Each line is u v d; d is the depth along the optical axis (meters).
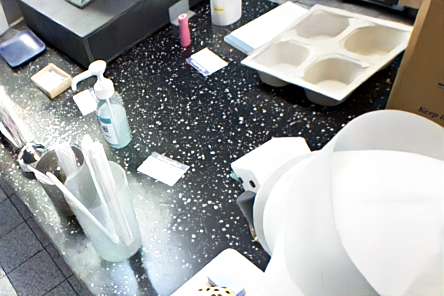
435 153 0.210
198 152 0.818
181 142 0.847
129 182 0.834
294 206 0.207
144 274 0.708
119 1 1.034
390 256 0.165
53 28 1.129
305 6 2.150
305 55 0.825
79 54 1.080
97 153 0.571
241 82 0.886
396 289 0.168
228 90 0.885
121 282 0.714
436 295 0.166
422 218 0.160
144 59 1.042
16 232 1.938
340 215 0.176
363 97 0.762
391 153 0.181
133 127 0.918
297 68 0.789
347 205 0.174
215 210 0.732
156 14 1.056
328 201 0.178
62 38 1.116
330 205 0.176
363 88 0.773
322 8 0.859
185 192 0.775
